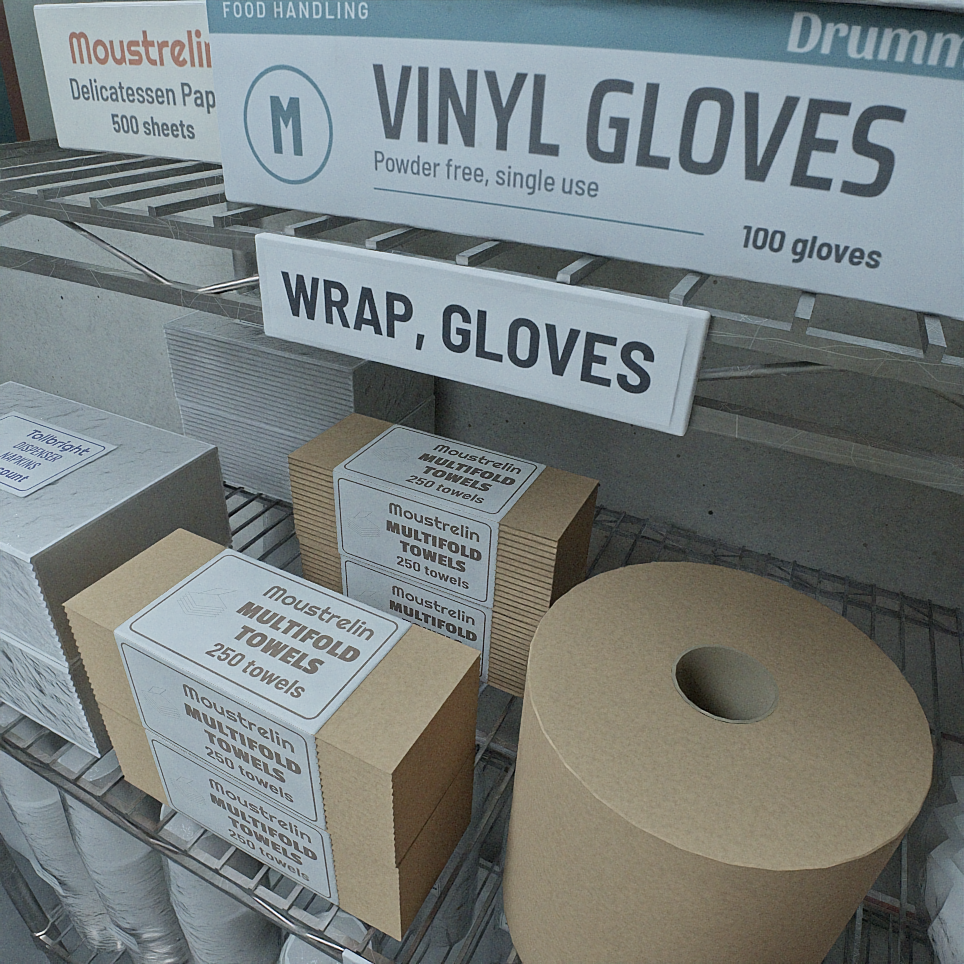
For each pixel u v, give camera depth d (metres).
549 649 0.375
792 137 0.160
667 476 0.832
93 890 0.801
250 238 0.214
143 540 0.517
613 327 0.171
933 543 0.730
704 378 0.175
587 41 0.168
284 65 0.204
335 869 0.423
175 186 0.263
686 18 0.158
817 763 0.320
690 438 0.798
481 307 0.184
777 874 0.277
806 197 0.164
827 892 0.291
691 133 0.168
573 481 0.581
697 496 0.827
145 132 0.310
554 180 0.187
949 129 0.147
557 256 0.770
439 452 0.608
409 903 0.425
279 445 0.801
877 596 0.784
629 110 0.172
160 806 0.701
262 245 0.206
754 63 0.156
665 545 0.847
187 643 0.405
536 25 0.171
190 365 0.801
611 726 0.334
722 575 0.435
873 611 0.720
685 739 0.329
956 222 0.154
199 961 0.672
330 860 0.419
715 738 0.330
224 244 0.219
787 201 0.166
